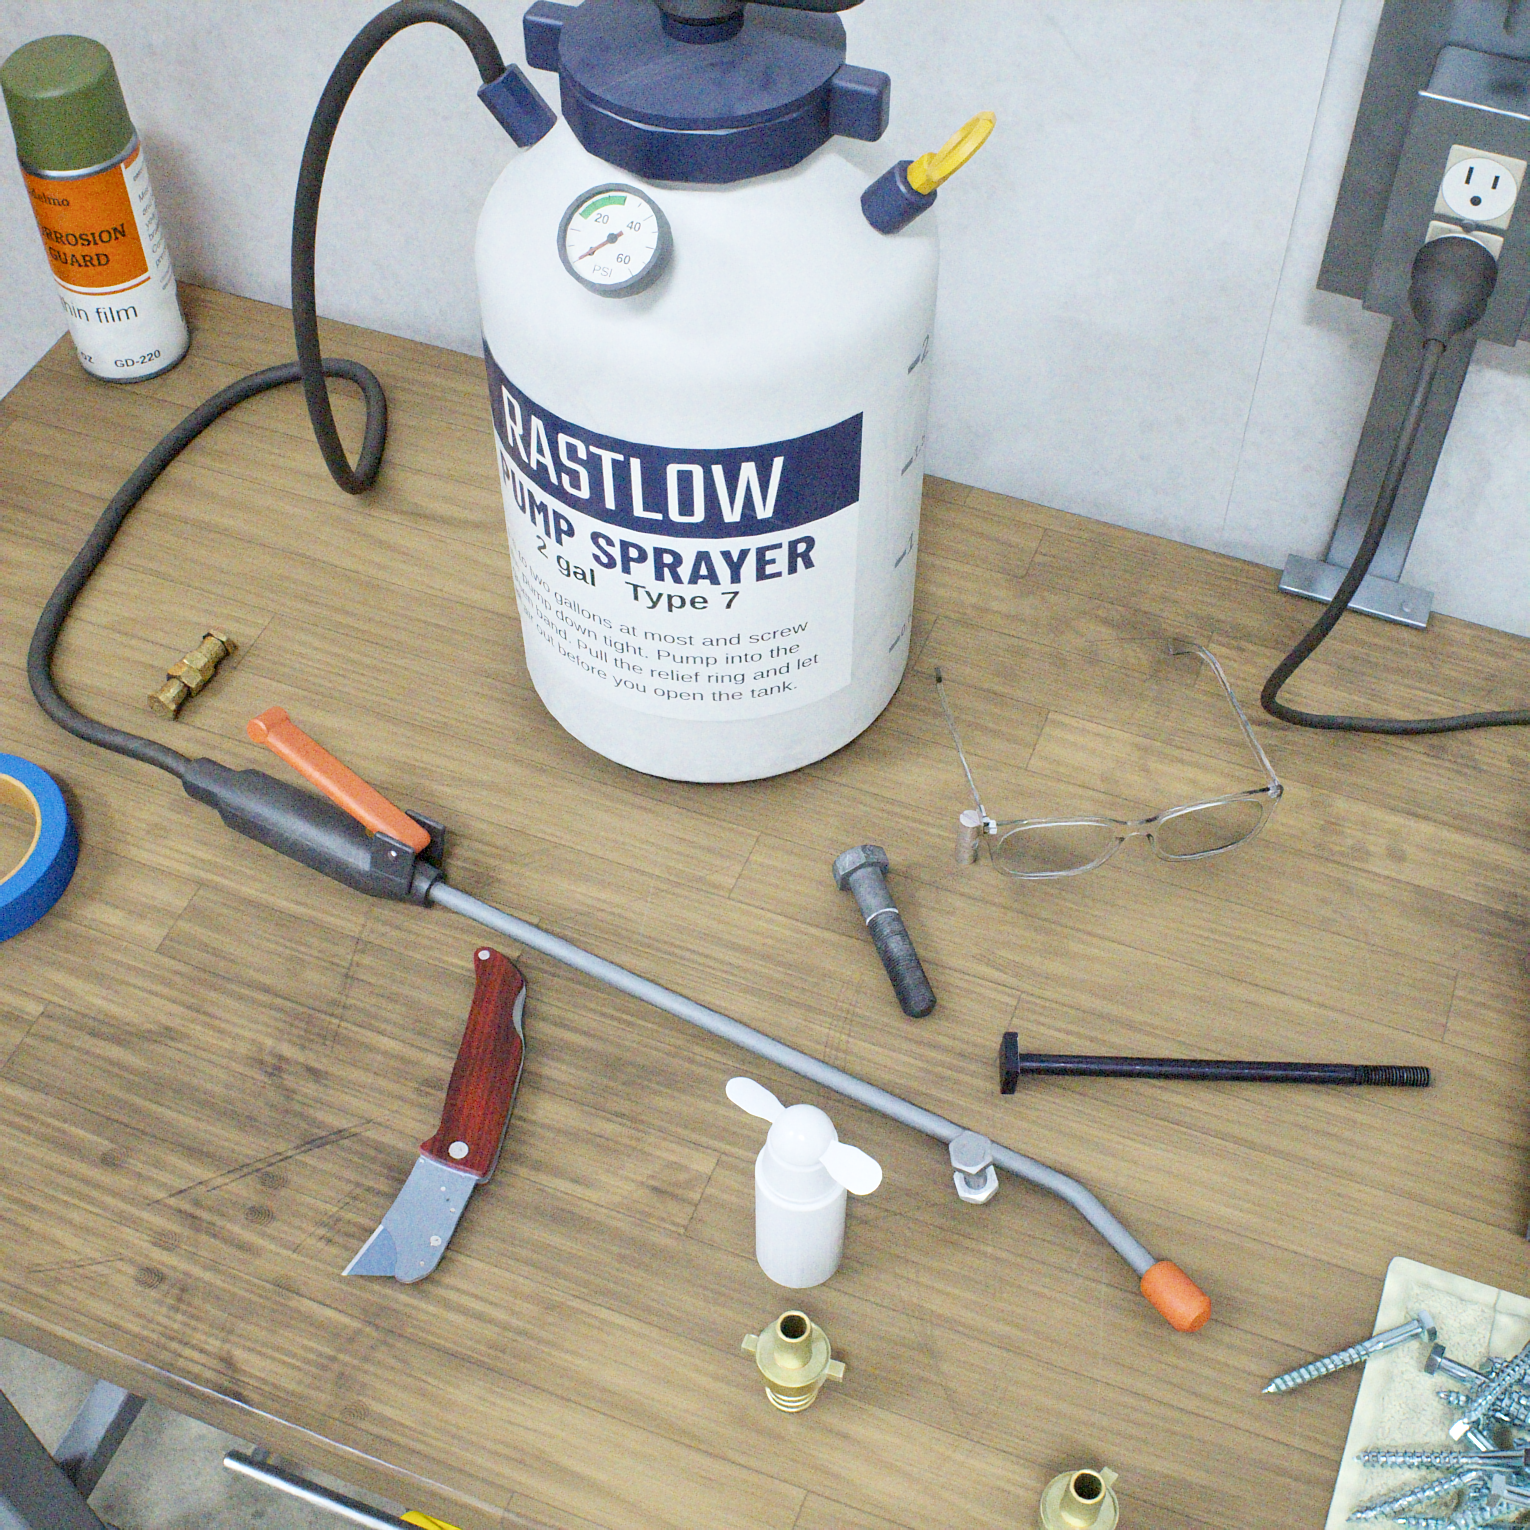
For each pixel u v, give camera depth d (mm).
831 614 934
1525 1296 849
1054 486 1184
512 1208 871
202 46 1167
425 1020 930
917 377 881
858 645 968
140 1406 1609
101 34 1187
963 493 1153
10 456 1165
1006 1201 876
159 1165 881
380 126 1166
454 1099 889
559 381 832
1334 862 993
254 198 1244
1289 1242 865
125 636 1077
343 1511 873
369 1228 864
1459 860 994
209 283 1315
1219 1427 813
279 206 1241
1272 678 960
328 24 1123
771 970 950
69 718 1022
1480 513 1084
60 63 1069
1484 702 1059
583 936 960
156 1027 925
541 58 824
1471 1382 796
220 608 1090
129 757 1025
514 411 872
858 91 782
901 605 991
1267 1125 900
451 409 1193
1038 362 1121
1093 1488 745
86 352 1191
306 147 890
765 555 886
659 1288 849
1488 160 847
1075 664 1072
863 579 935
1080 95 989
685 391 812
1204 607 1099
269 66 1161
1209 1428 812
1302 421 1085
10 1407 1389
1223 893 980
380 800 955
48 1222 862
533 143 857
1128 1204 876
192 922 962
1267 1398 820
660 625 919
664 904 972
